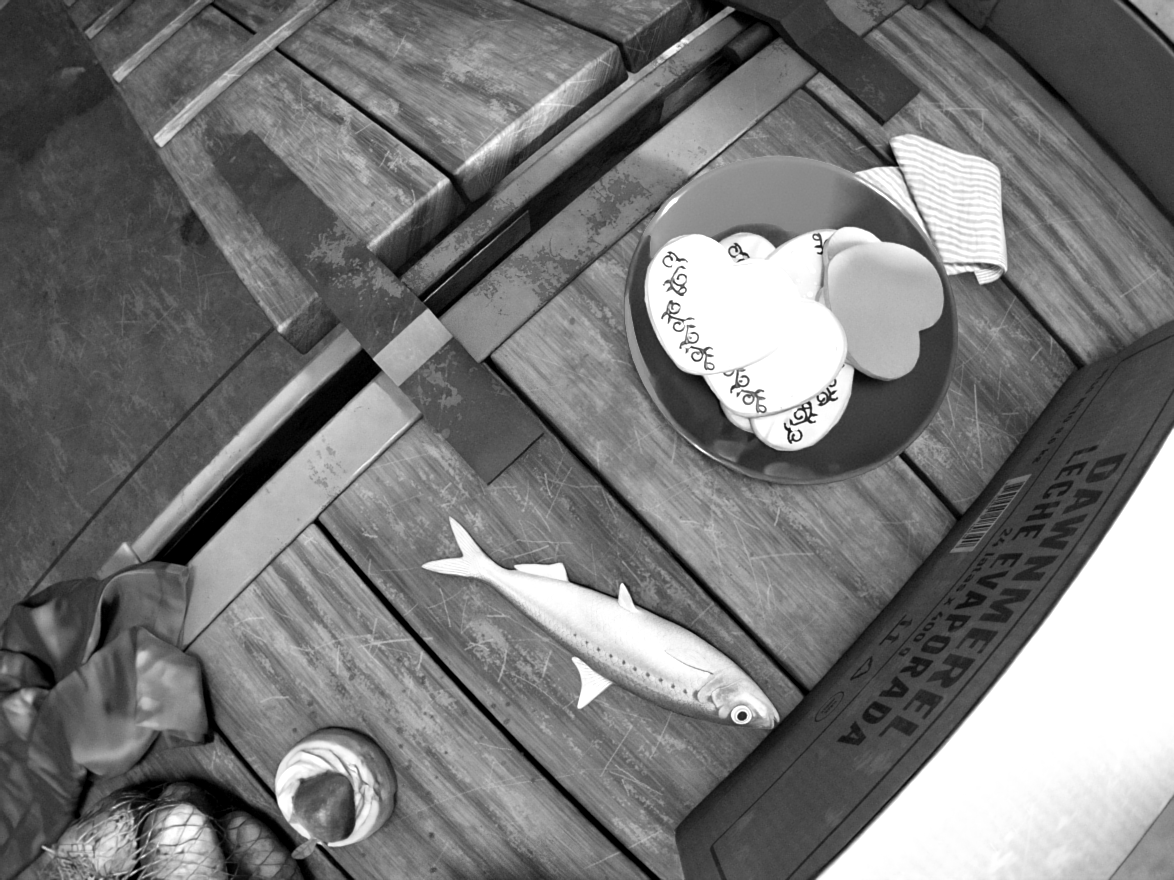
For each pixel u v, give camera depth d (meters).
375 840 0.502
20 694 0.485
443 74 0.669
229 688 0.518
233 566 0.532
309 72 0.763
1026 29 0.550
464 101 0.642
